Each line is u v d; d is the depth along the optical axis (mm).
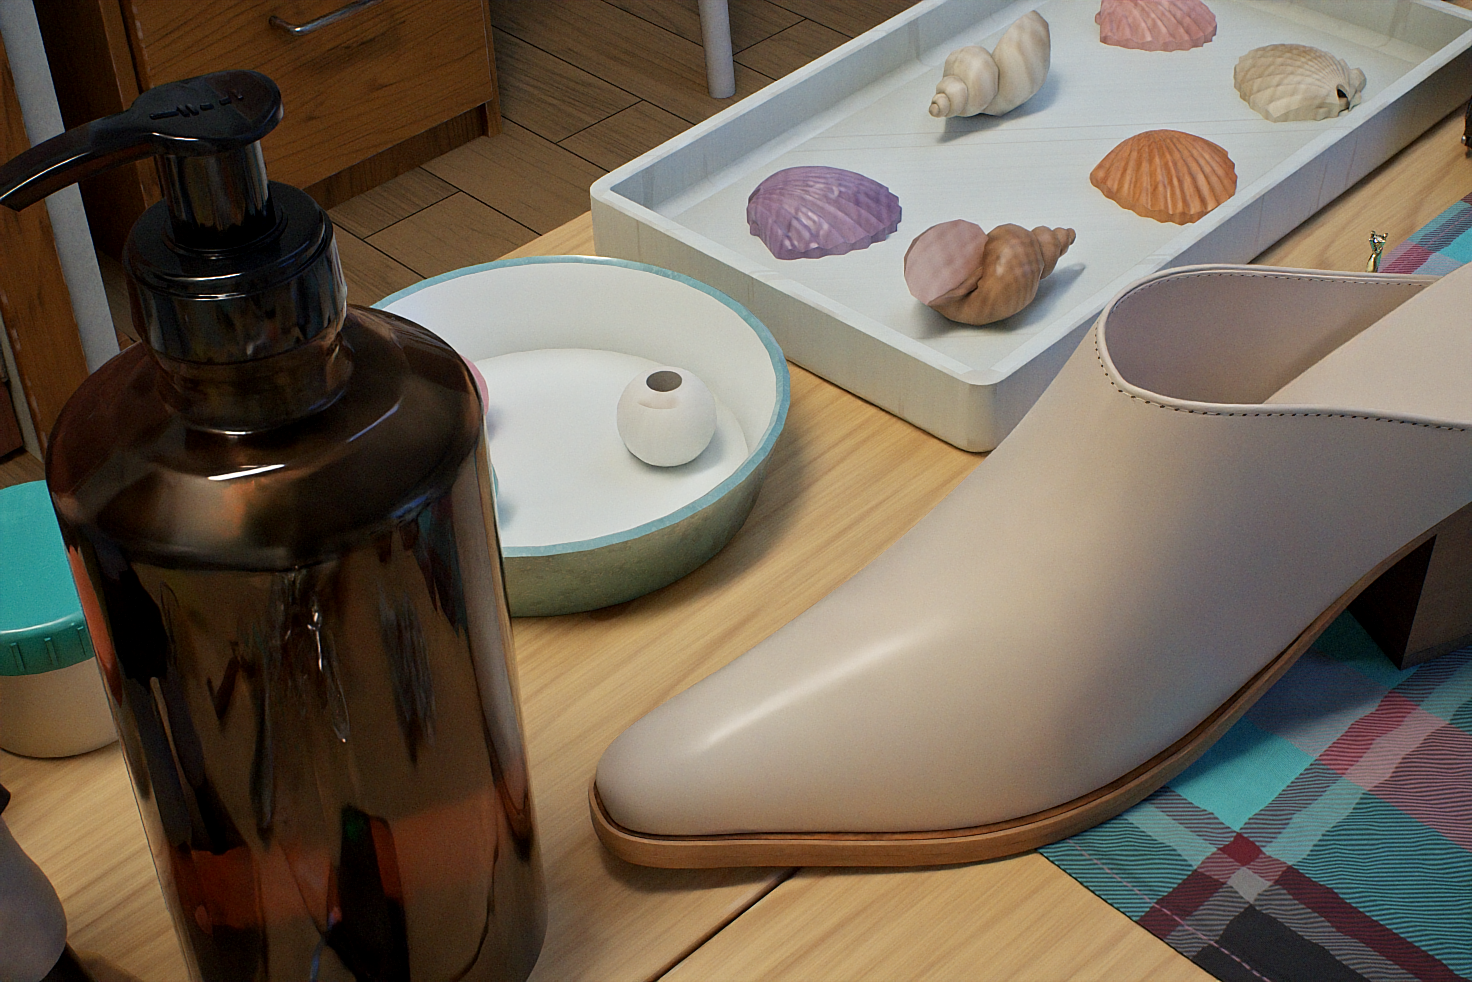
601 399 630
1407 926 479
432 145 2228
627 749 487
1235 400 536
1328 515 484
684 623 562
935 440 617
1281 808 506
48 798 523
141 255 369
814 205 680
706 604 568
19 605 507
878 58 750
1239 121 733
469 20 2153
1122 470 460
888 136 733
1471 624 537
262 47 1995
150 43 1911
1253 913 483
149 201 2003
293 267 369
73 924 493
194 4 1925
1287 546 485
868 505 596
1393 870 491
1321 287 519
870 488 602
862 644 481
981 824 495
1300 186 679
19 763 532
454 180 2205
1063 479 469
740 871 499
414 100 2148
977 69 723
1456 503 493
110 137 352
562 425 621
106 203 2064
